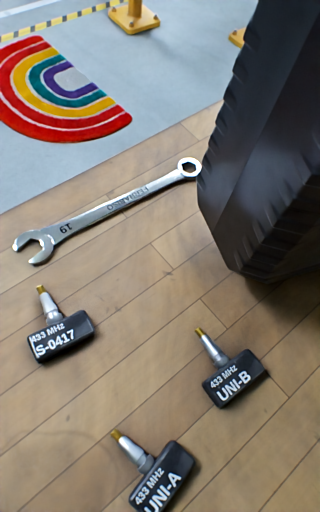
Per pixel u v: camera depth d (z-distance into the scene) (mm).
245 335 382
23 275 386
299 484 322
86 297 382
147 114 1811
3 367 341
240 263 319
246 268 315
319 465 331
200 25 2230
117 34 2094
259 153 258
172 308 387
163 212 444
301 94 207
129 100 1844
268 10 215
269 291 409
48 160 1607
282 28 208
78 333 348
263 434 338
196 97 1910
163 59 2030
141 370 353
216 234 353
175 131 511
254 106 251
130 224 431
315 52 190
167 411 339
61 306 375
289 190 235
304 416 350
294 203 235
